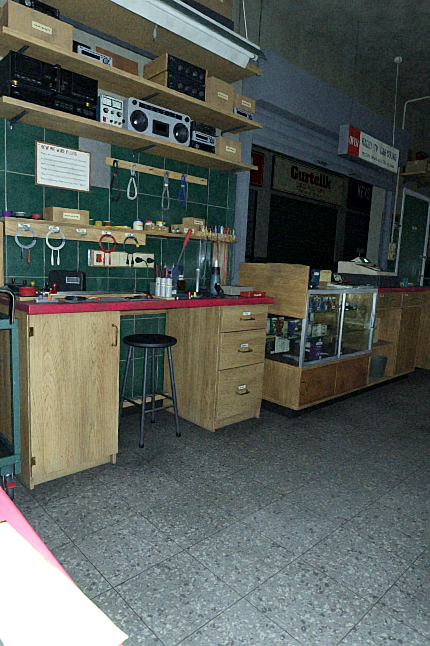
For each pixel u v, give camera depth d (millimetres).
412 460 2432
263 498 1963
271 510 1870
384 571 1515
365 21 3380
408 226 5467
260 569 1499
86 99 2118
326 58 3834
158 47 2530
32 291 1945
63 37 2010
